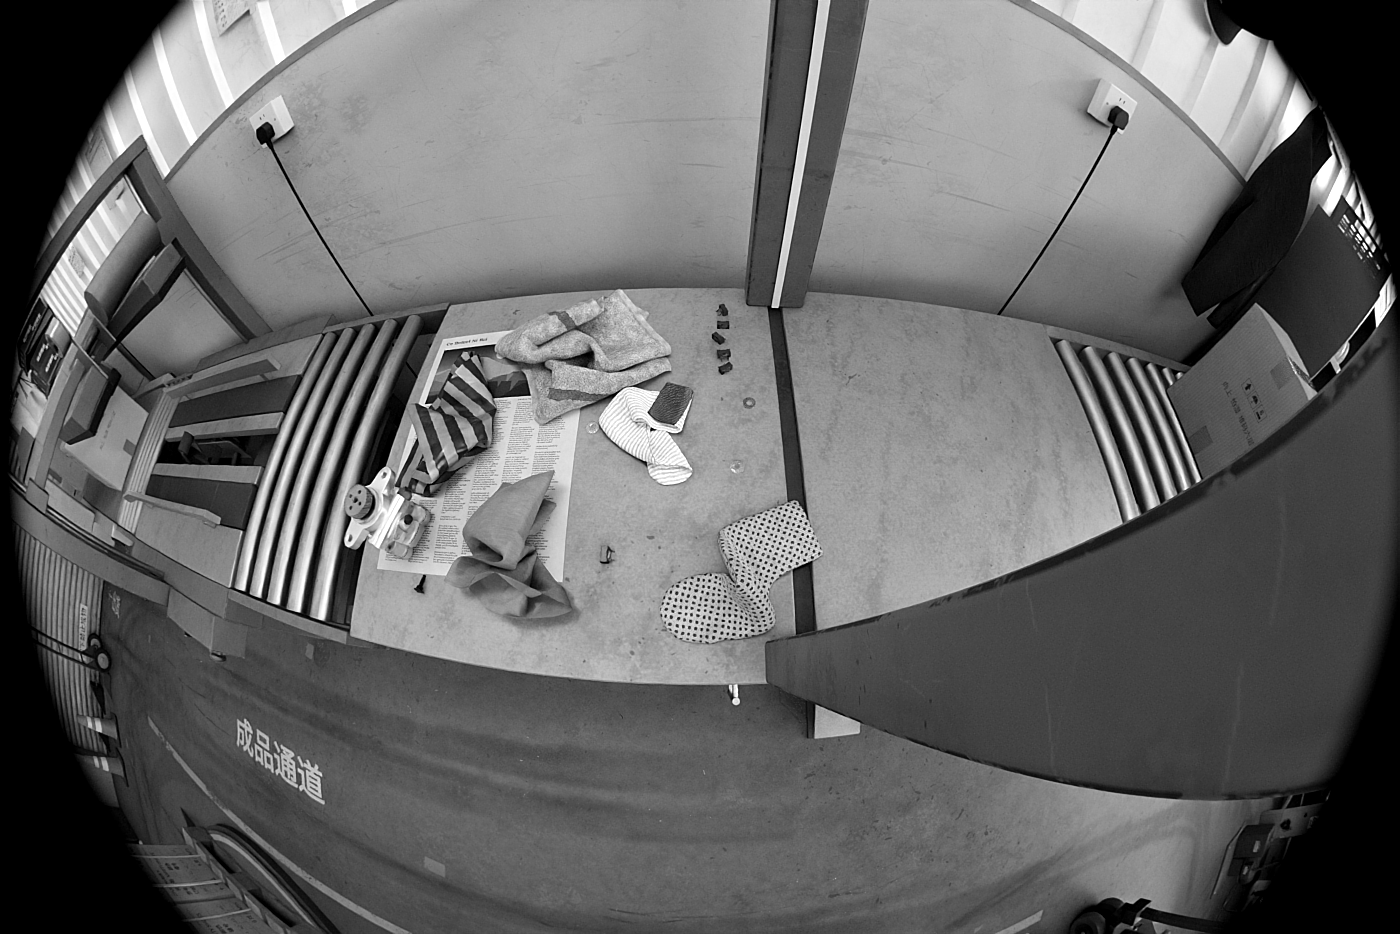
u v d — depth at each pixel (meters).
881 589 0.471
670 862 0.734
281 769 0.662
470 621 0.441
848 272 0.836
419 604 0.445
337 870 0.530
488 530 0.417
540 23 0.359
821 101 0.359
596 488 0.525
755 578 0.428
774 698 0.942
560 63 0.428
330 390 0.642
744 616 0.447
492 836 0.725
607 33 0.393
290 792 0.629
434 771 0.792
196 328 0.673
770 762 0.867
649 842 0.760
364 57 0.305
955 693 0.090
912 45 0.383
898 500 0.524
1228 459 0.459
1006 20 0.289
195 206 0.342
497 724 0.879
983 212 0.647
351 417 0.585
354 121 0.407
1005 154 0.519
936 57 0.392
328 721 0.797
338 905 0.443
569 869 0.704
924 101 0.469
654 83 0.479
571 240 0.755
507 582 0.454
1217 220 0.403
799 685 0.267
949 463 0.550
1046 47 0.302
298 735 0.746
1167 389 0.650
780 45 0.300
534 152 0.569
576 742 0.876
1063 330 0.719
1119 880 0.466
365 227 0.624
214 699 0.691
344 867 0.547
